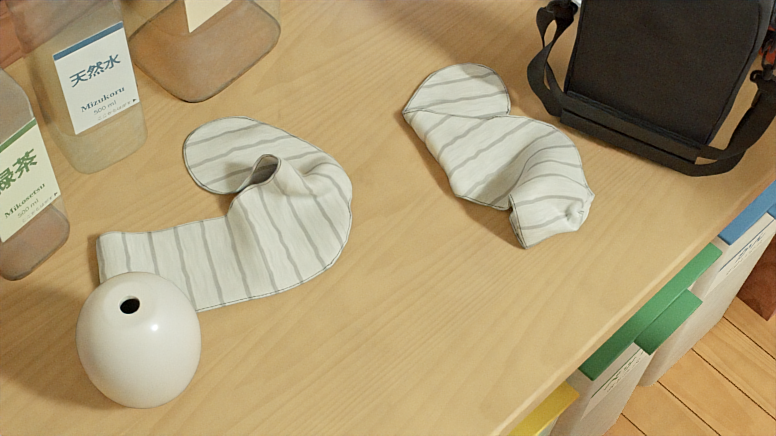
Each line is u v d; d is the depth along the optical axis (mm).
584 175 882
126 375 708
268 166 856
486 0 971
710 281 1475
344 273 838
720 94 820
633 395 1741
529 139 896
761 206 1384
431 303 828
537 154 871
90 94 800
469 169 871
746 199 884
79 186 868
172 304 715
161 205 862
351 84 923
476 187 868
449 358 807
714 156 867
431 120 889
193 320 729
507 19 961
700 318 1633
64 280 828
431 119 890
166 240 843
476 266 844
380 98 917
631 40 812
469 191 865
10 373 791
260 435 775
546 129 898
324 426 779
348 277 836
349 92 919
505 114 910
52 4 912
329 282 834
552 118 912
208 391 789
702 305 1563
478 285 836
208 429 776
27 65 922
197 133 892
